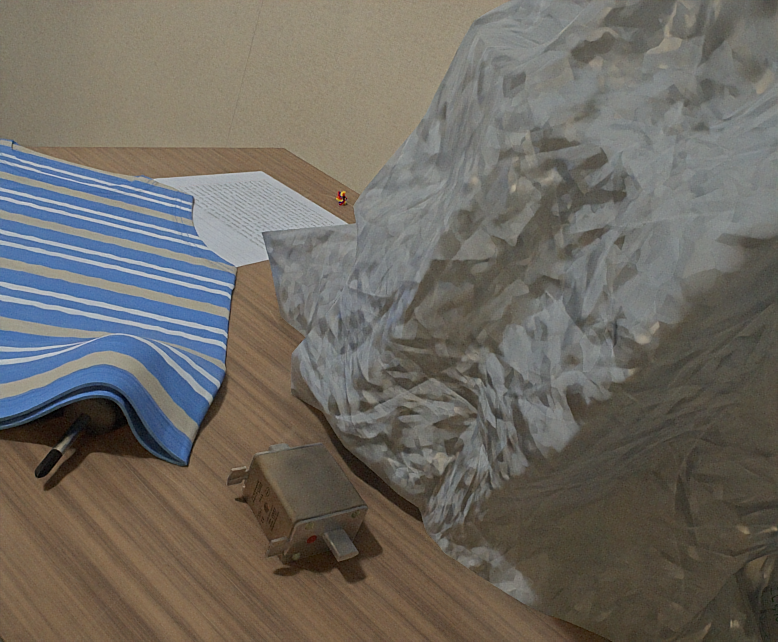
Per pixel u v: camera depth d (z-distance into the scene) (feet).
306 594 1.081
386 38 2.912
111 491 1.117
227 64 3.449
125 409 1.152
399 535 1.264
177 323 1.573
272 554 1.080
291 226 2.334
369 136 3.062
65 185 1.968
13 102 4.596
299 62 3.195
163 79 3.733
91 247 1.726
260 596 1.048
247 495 1.193
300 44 3.170
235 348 1.593
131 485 1.142
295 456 1.201
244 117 3.458
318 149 3.237
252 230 2.192
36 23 4.273
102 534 1.042
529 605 1.227
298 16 3.144
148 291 1.645
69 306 1.482
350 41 3.015
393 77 2.932
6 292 1.446
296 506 1.100
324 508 1.118
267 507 1.151
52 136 4.425
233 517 1.161
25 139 4.606
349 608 1.087
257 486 1.164
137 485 1.147
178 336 1.527
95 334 1.412
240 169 2.641
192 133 3.693
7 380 1.199
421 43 2.825
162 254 1.825
